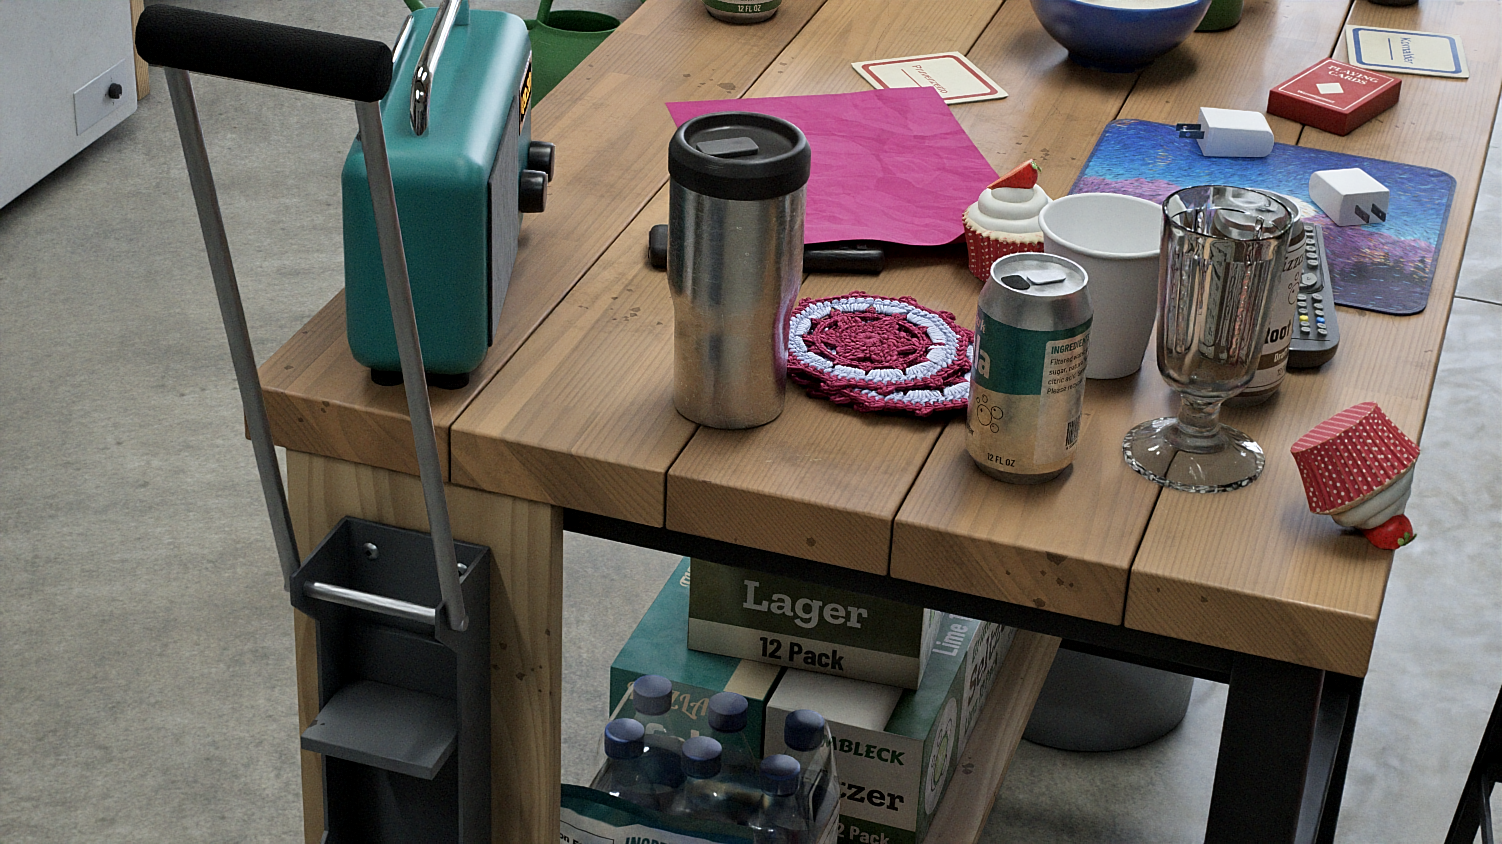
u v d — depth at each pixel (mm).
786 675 2372
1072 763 2920
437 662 1670
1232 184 1941
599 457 1571
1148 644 1553
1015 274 1534
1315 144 2016
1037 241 1763
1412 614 3207
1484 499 3448
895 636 2338
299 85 1310
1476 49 2200
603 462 1571
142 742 2877
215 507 3293
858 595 2327
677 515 1572
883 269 1801
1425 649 3143
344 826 1744
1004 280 1525
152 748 2869
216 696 2955
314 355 1661
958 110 2041
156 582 3144
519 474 1594
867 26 2183
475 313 1596
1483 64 2172
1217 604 1485
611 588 3177
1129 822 2835
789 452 1585
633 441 1588
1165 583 1489
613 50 2114
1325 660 1480
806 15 2198
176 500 3303
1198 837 2818
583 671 3028
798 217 1551
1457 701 3055
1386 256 1848
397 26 4680
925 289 1778
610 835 1942
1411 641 3156
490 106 1627
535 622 1647
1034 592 1519
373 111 1322
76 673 2981
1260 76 2128
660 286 1764
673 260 1566
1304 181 1951
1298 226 1612
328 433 1624
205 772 2837
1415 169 1979
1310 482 1520
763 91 2056
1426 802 2888
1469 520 3401
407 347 1429
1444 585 3266
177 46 1319
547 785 1704
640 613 3134
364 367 1651
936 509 1537
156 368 3587
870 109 2033
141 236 3926
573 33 4148
